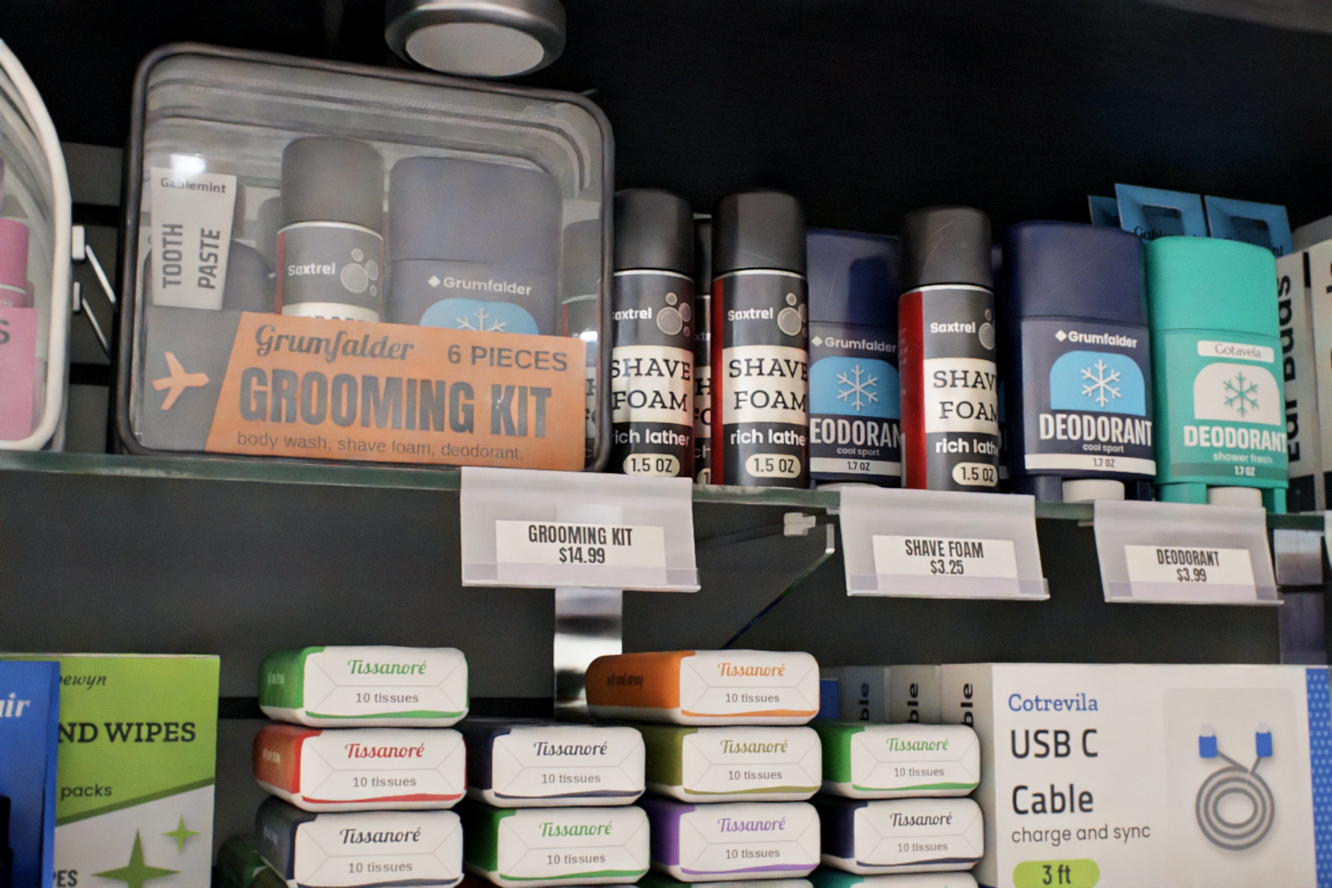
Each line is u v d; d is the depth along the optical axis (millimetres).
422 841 482
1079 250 600
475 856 513
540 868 497
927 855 542
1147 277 626
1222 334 617
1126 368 600
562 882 503
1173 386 612
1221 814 587
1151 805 577
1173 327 615
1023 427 590
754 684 528
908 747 545
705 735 522
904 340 586
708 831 515
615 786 507
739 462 550
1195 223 779
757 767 525
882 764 541
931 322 577
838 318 608
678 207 567
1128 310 605
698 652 527
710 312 572
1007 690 562
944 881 548
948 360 573
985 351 578
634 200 563
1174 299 617
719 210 569
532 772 499
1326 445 662
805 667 535
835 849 543
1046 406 588
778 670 532
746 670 527
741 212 562
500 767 496
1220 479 608
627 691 563
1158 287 620
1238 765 593
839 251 612
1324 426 664
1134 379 602
